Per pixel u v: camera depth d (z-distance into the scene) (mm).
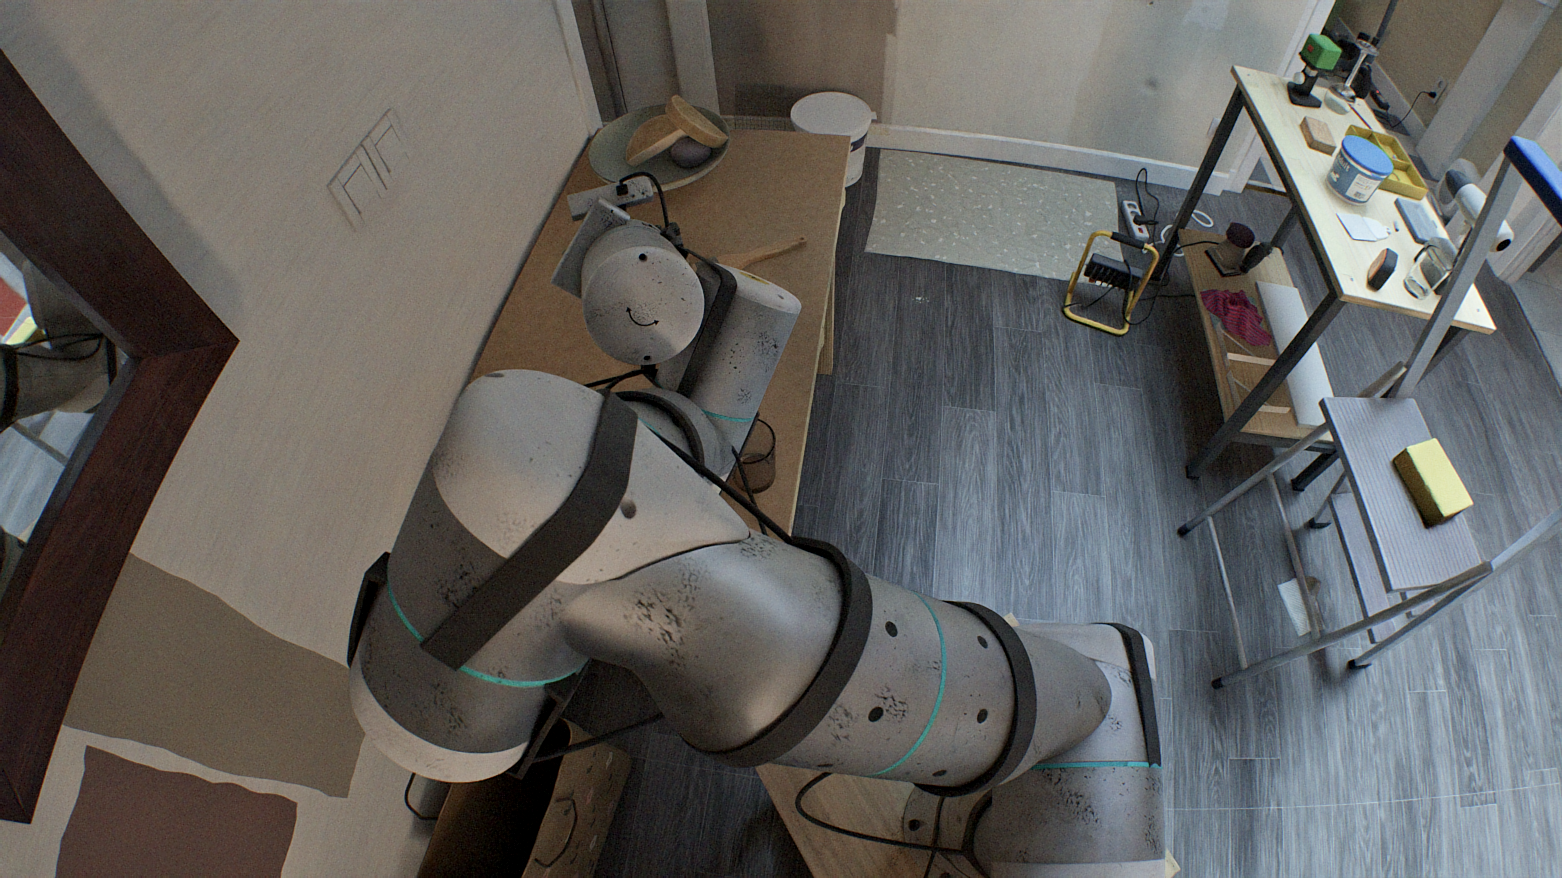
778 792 774
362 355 844
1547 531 717
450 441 235
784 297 601
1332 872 1256
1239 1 1776
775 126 2541
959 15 2052
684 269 541
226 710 627
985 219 2332
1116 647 434
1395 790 1332
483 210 1091
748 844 1395
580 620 251
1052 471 1837
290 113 636
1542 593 1545
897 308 2138
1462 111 2322
